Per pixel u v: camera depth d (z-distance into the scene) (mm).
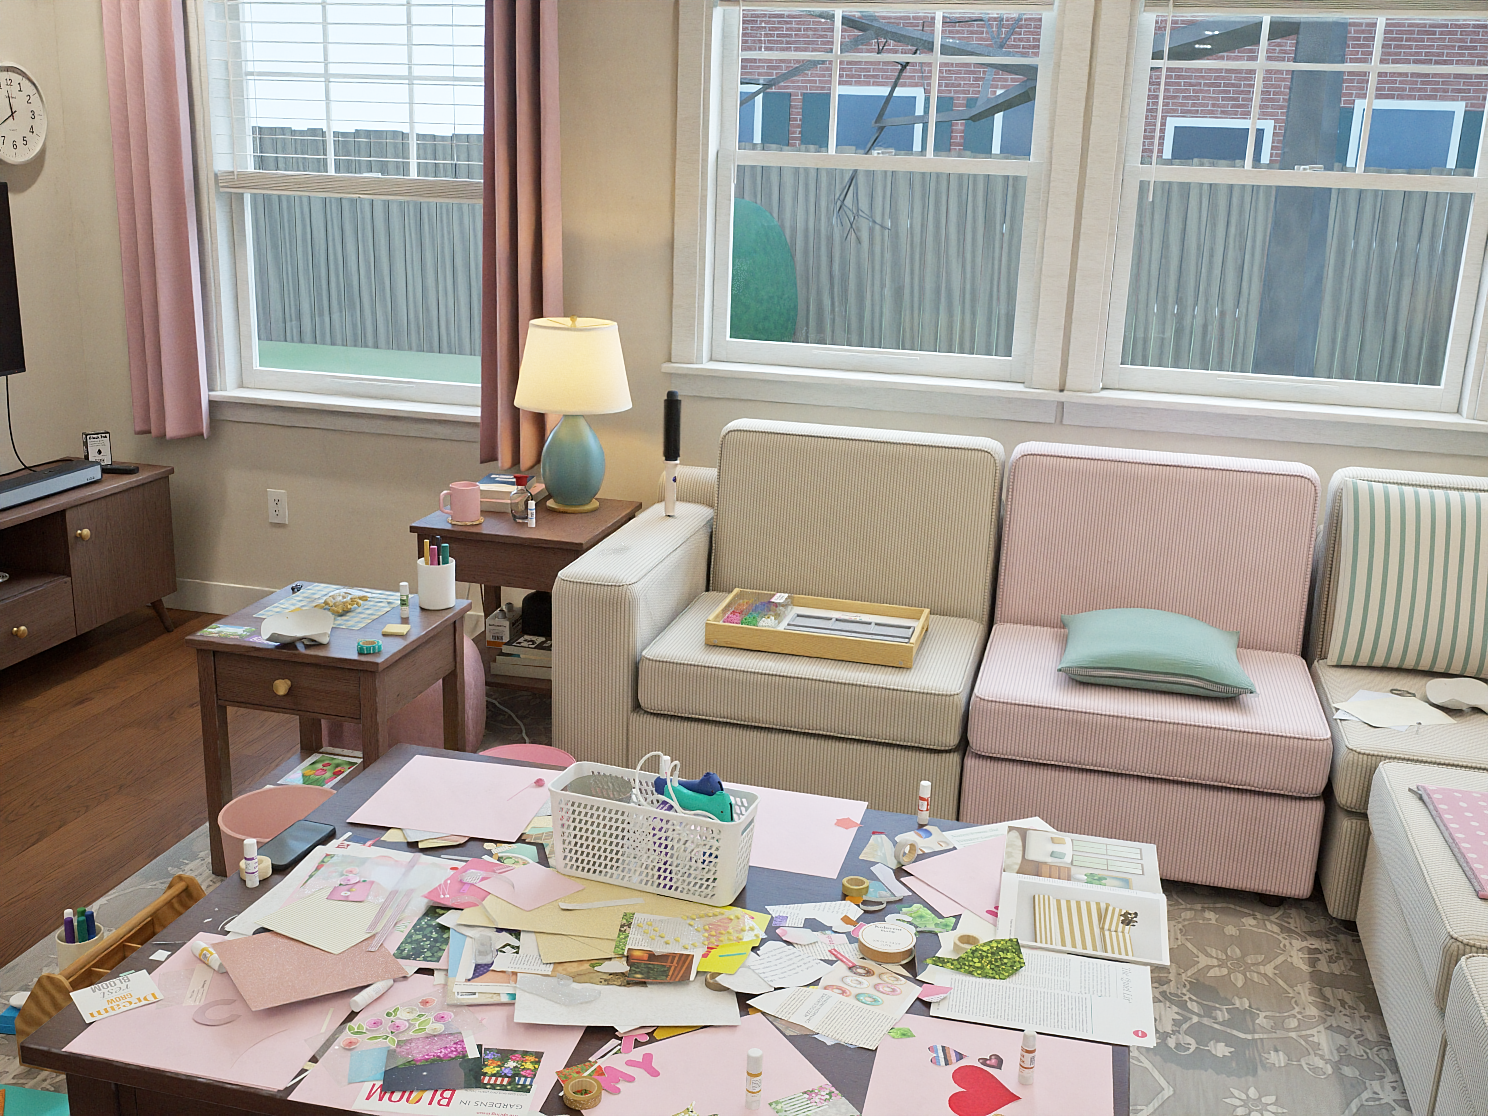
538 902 2258
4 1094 2467
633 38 4166
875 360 4316
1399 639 3417
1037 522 3761
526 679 4051
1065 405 4115
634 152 4249
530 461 4426
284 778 3372
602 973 2074
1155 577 3708
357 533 4800
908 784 3348
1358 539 3479
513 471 4604
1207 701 3248
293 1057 1872
